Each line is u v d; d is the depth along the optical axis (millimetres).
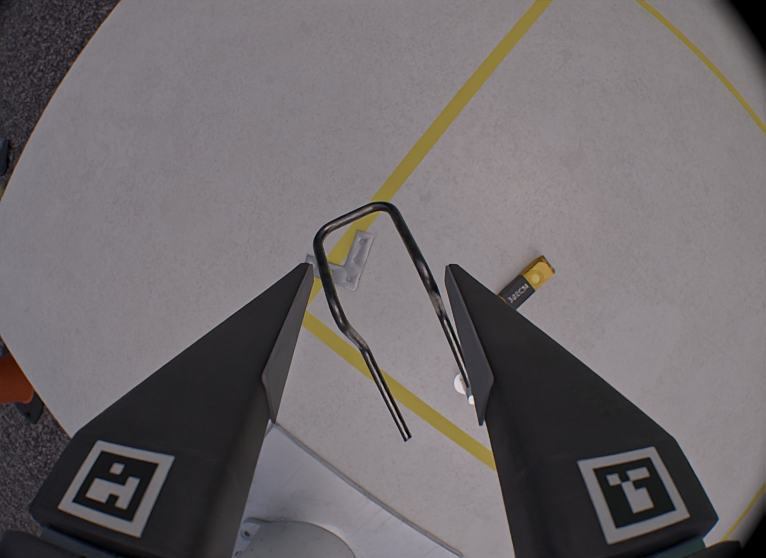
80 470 56
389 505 434
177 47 456
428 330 423
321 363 440
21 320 510
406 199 423
